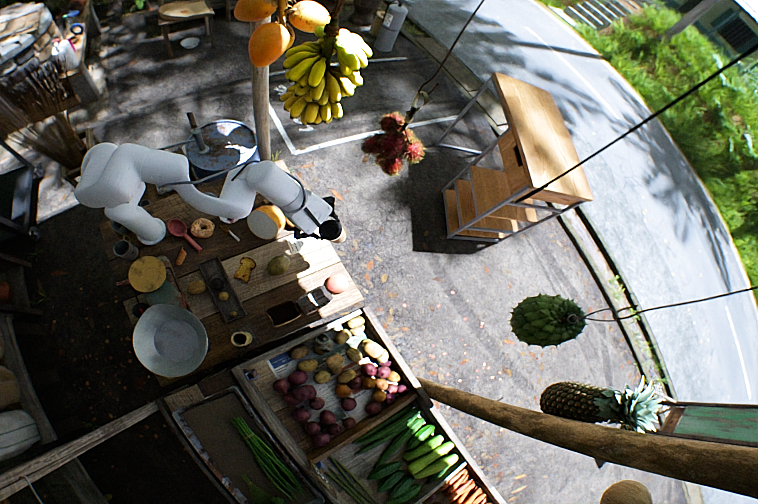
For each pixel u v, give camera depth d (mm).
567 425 512
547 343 421
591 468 1955
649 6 5186
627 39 5609
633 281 2805
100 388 1266
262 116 1443
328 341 1063
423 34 3389
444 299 2154
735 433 1273
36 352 1167
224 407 800
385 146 550
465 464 1052
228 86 2277
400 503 892
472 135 2868
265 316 1037
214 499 1220
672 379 2551
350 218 2168
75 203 1574
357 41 621
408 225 2283
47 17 1201
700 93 5149
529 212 2065
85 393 1214
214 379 839
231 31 2543
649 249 3126
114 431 464
